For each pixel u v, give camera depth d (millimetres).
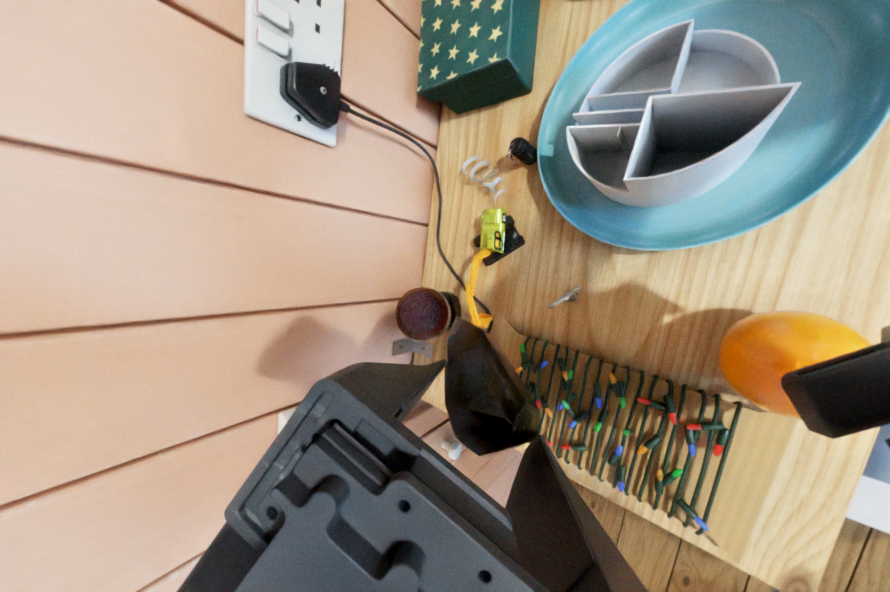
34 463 209
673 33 249
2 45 170
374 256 411
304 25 280
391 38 367
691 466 277
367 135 367
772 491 259
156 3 213
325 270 357
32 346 199
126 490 251
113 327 229
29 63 178
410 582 54
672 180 206
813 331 195
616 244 294
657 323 302
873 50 206
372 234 401
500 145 395
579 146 304
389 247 430
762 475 249
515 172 385
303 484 63
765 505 262
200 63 237
